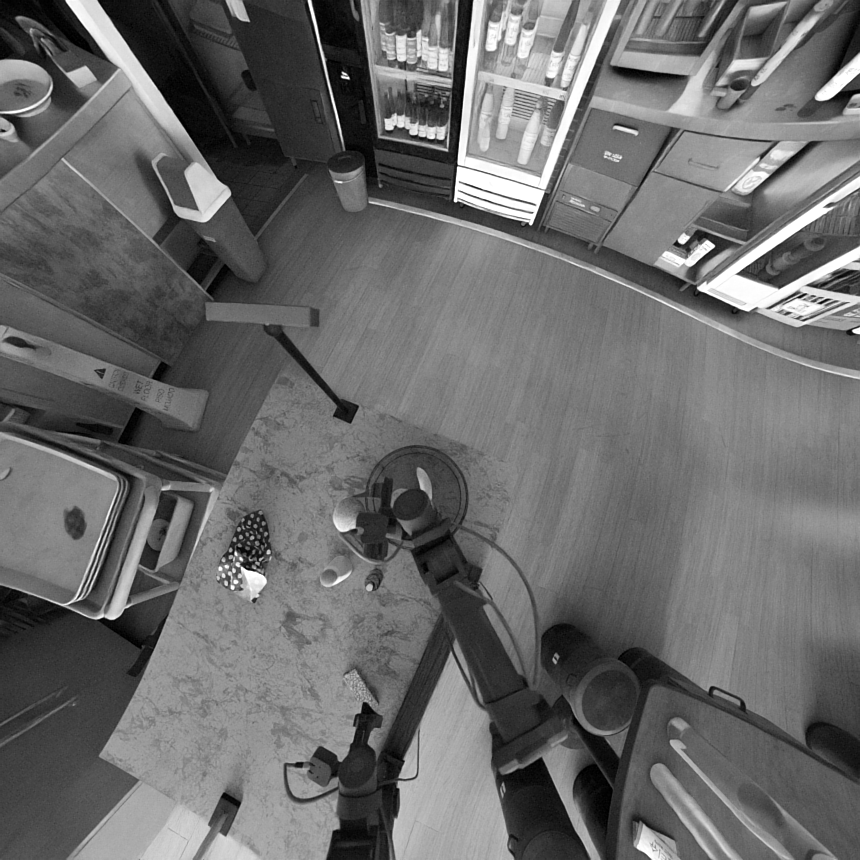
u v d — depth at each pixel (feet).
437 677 2.014
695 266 5.788
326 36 4.302
